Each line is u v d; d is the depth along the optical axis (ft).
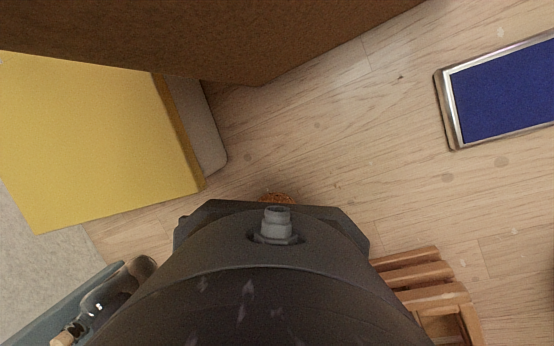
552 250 0.658
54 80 0.563
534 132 0.594
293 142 0.722
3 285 0.770
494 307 0.734
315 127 0.697
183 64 0.312
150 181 0.585
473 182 0.651
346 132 0.683
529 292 0.701
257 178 0.779
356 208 0.738
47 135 0.612
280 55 0.482
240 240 0.188
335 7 0.359
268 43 0.383
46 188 0.663
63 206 0.669
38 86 0.576
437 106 0.620
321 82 0.661
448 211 0.685
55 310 0.771
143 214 0.920
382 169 0.690
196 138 0.627
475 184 0.652
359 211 0.739
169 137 0.541
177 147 0.544
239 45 0.340
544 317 0.712
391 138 0.663
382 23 0.595
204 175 0.637
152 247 0.956
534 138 0.597
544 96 0.534
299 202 0.772
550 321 0.711
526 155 0.610
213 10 0.228
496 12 0.547
